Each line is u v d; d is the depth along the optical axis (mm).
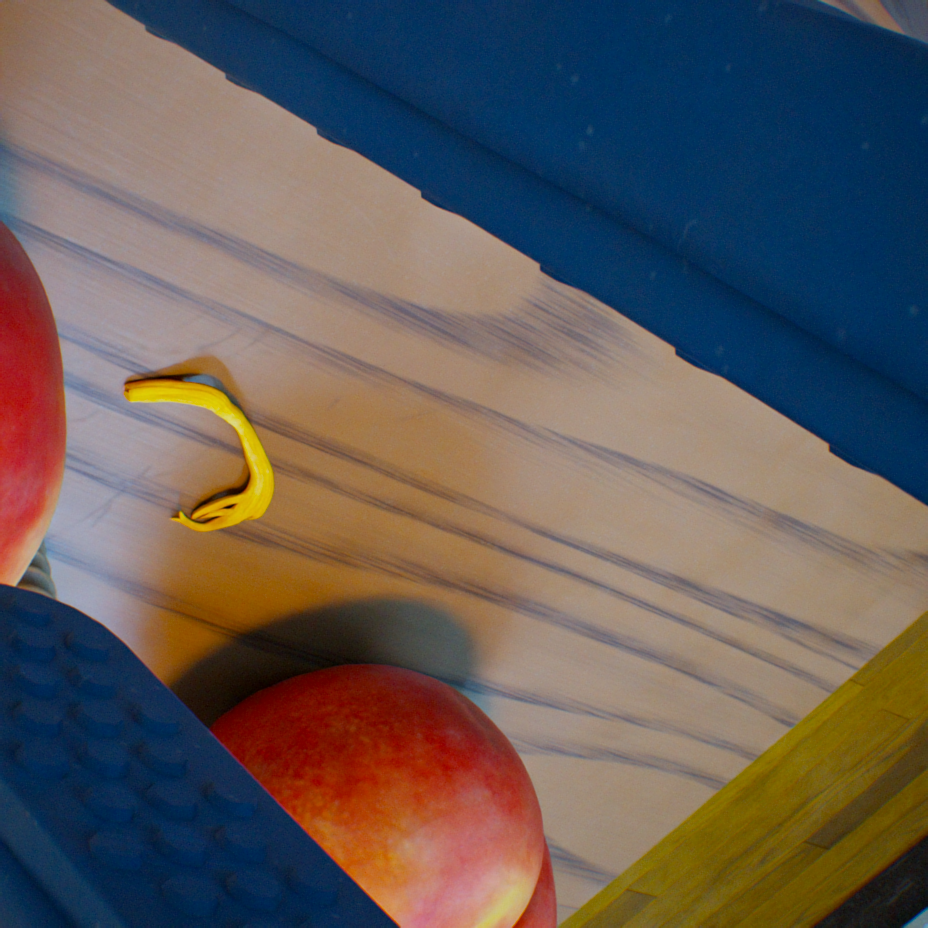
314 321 369
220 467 387
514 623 454
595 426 416
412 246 364
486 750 403
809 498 459
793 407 70
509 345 390
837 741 2084
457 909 391
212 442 381
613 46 77
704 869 2182
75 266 341
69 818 103
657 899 2194
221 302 358
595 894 556
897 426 67
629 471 430
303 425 387
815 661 509
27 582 369
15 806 104
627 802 526
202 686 432
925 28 329
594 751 503
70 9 305
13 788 104
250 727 406
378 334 376
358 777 388
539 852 407
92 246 339
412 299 373
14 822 104
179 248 346
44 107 316
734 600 477
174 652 421
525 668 467
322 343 373
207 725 442
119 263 344
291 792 388
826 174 69
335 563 418
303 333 370
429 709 405
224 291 356
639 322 76
